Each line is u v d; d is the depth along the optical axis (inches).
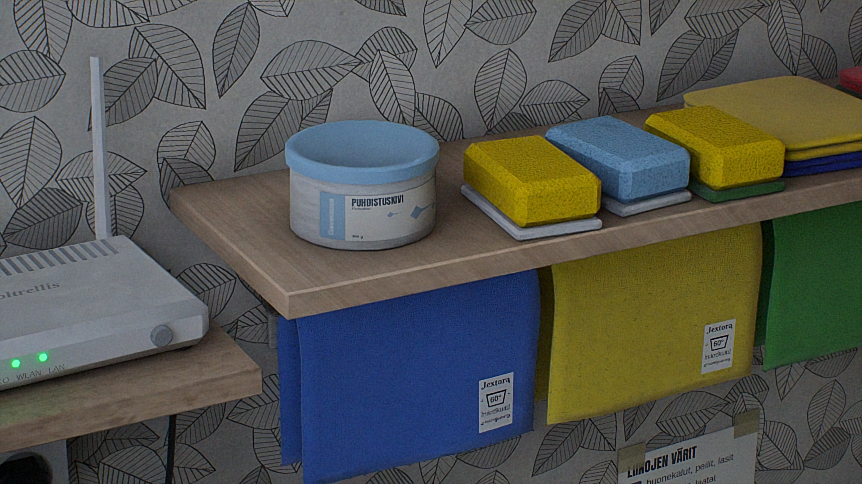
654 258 50.88
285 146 43.58
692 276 51.68
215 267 48.37
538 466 56.81
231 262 43.39
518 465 56.37
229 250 43.36
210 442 50.32
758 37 54.94
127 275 41.92
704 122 47.78
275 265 42.00
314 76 47.77
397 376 47.73
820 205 47.77
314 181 42.53
